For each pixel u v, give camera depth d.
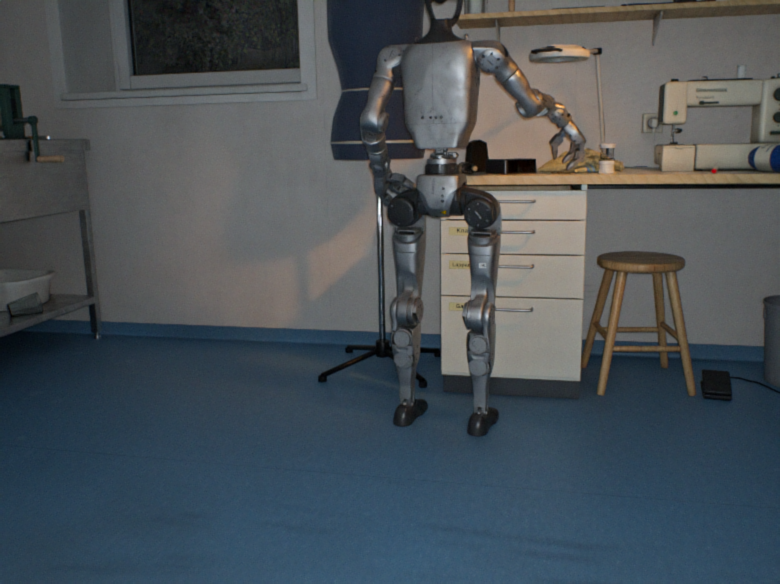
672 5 2.368
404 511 1.680
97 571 1.461
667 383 2.521
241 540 1.569
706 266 2.718
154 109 3.065
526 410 2.296
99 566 1.478
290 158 2.981
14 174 2.681
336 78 2.874
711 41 2.561
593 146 2.719
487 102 2.769
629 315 2.816
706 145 2.255
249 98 2.952
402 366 2.177
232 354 2.976
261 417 2.280
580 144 2.166
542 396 2.411
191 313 3.223
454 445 2.042
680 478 1.814
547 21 2.589
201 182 3.087
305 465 1.932
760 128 2.243
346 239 3.000
